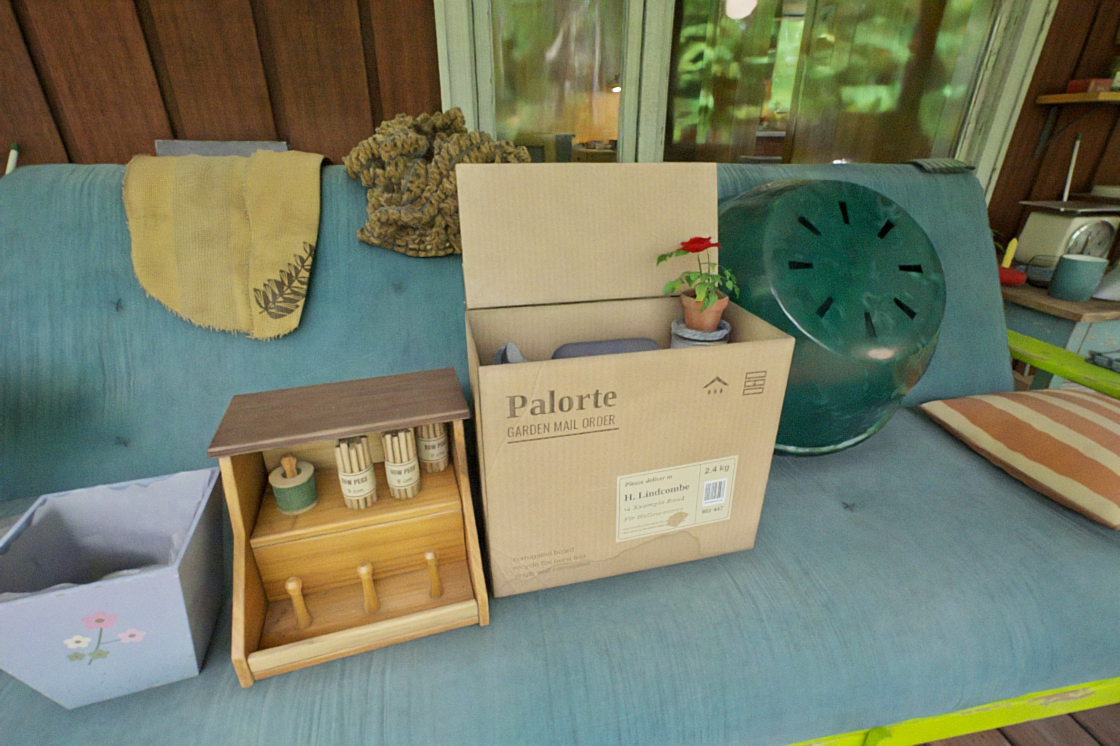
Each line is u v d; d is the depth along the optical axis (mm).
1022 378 1597
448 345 908
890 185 1086
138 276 817
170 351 828
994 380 1091
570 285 671
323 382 861
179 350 830
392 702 518
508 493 563
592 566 636
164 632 484
